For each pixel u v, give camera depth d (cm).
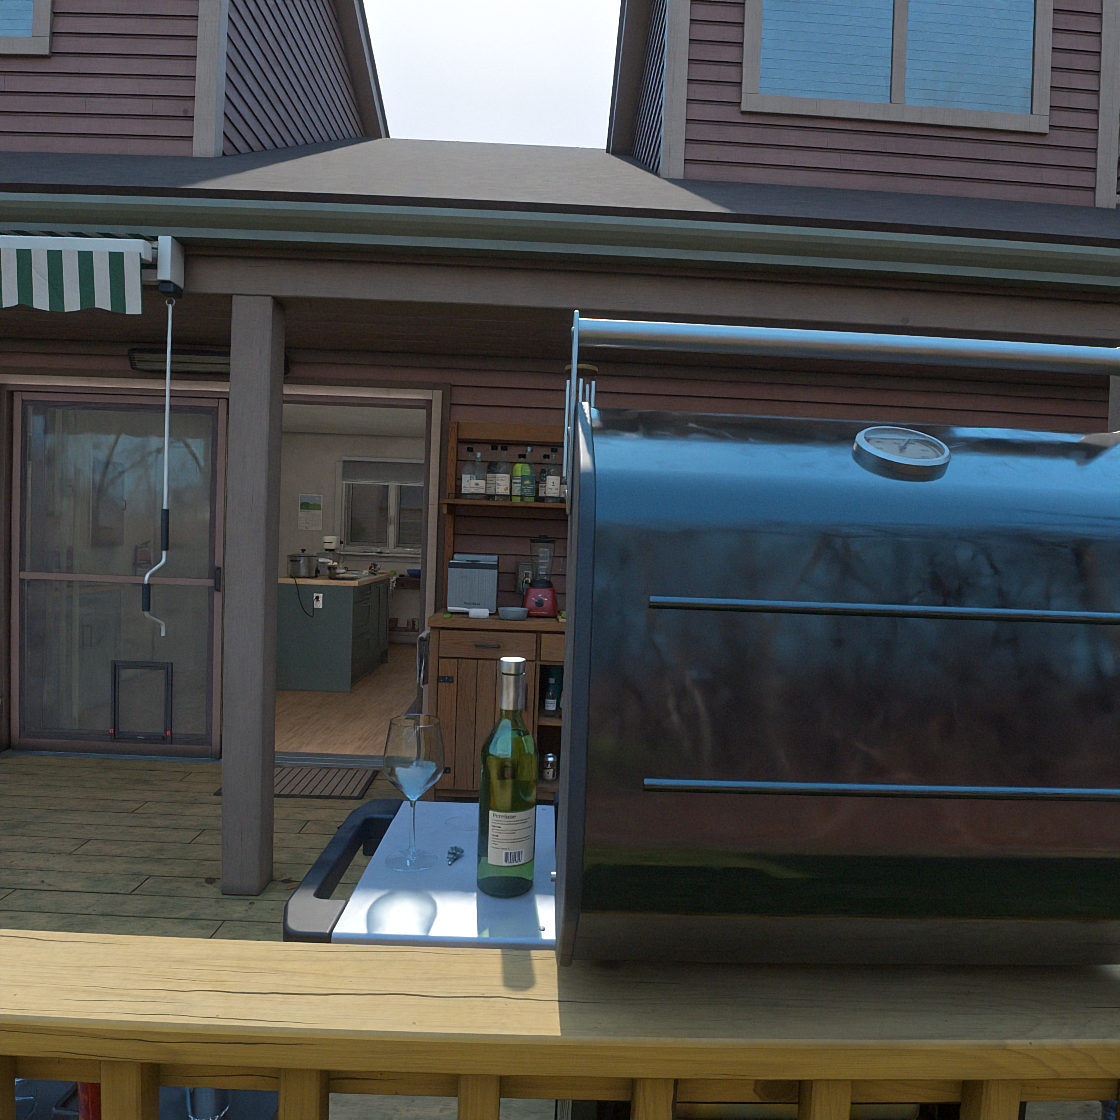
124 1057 60.4
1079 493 60.8
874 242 238.9
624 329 73.8
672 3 362.7
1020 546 58.2
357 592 605.2
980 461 65.2
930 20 367.5
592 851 55.7
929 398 407.4
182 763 398.3
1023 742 57.1
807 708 56.8
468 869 99.9
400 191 254.1
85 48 357.8
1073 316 256.2
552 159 456.3
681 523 57.6
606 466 60.5
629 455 62.6
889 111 366.8
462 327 343.7
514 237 238.9
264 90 418.8
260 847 258.3
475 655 347.4
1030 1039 62.8
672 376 401.0
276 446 259.9
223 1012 62.6
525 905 90.7
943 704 57.1
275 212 234.1
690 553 57.4
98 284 230.3
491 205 243.3
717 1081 70.8
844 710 56.8
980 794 56.3
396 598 863.4
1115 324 256.7
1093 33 370.0
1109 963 67.4
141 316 342.5
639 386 403.2
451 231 237.6
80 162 313.0
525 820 92.4
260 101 414.3
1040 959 66.3
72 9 356.7
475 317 327.0
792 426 70.1
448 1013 64.0
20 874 264.4
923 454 64.6
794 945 63.3
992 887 57.0
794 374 402.5
